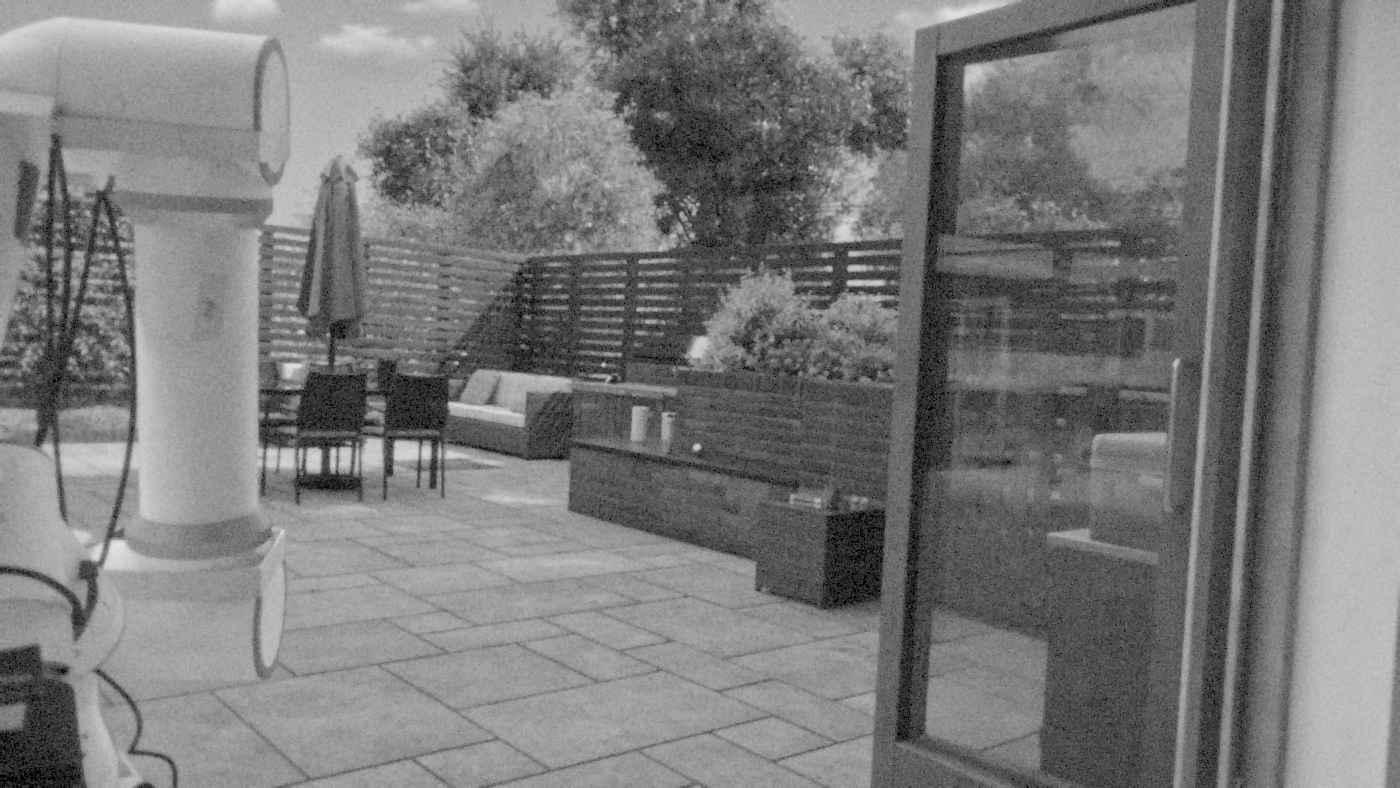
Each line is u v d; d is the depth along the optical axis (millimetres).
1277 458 2360
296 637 4163
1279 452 2357
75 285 10037
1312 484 2353
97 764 925
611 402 9592
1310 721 2348
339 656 3952
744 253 10341
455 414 11491
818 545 5057
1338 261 2321
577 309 12569
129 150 817
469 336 12794
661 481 6766
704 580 5551
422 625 4426
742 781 3009
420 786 2865
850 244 9335
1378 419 2259
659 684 3825
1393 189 2245
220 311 871
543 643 4259
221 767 2919
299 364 10899
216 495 898
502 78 29171
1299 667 2366
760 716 3547
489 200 17308
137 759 2942
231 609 904
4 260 786
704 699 3689
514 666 3945
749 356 7155
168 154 823
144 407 883
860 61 39685
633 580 5464
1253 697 2390
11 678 509
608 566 5769
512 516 7196
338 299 7863
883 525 5300
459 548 6037
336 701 3478
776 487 5999
